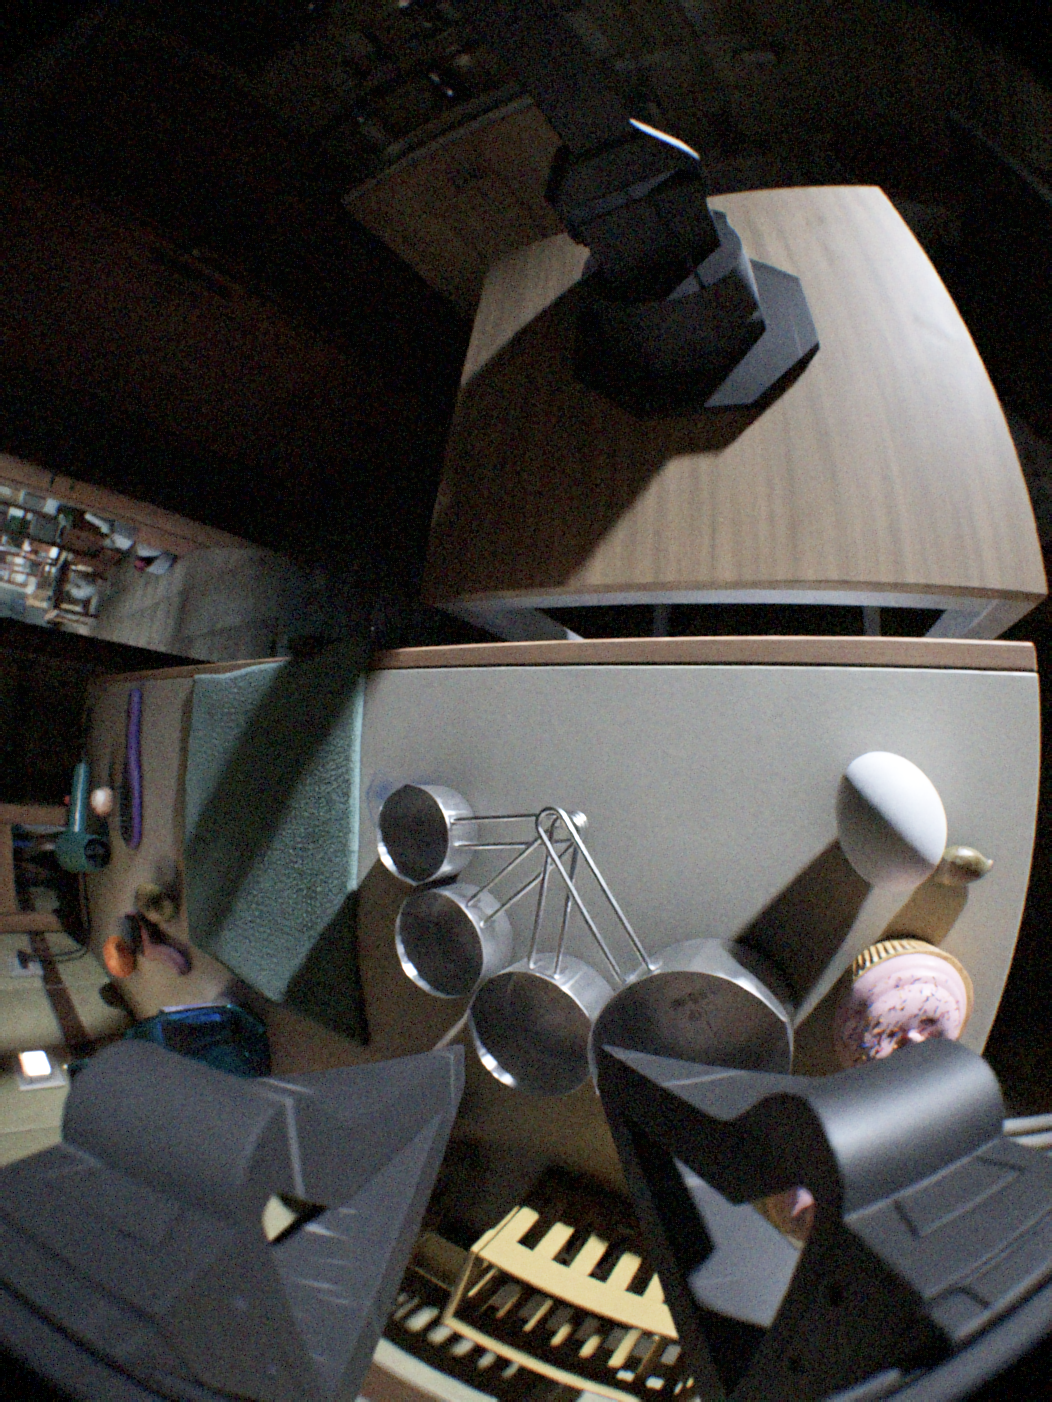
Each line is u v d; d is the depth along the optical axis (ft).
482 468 1.339
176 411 4.115
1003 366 2.227
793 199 0.879
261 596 6.952
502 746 0.907
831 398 0.853
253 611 7.024
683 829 0.724
